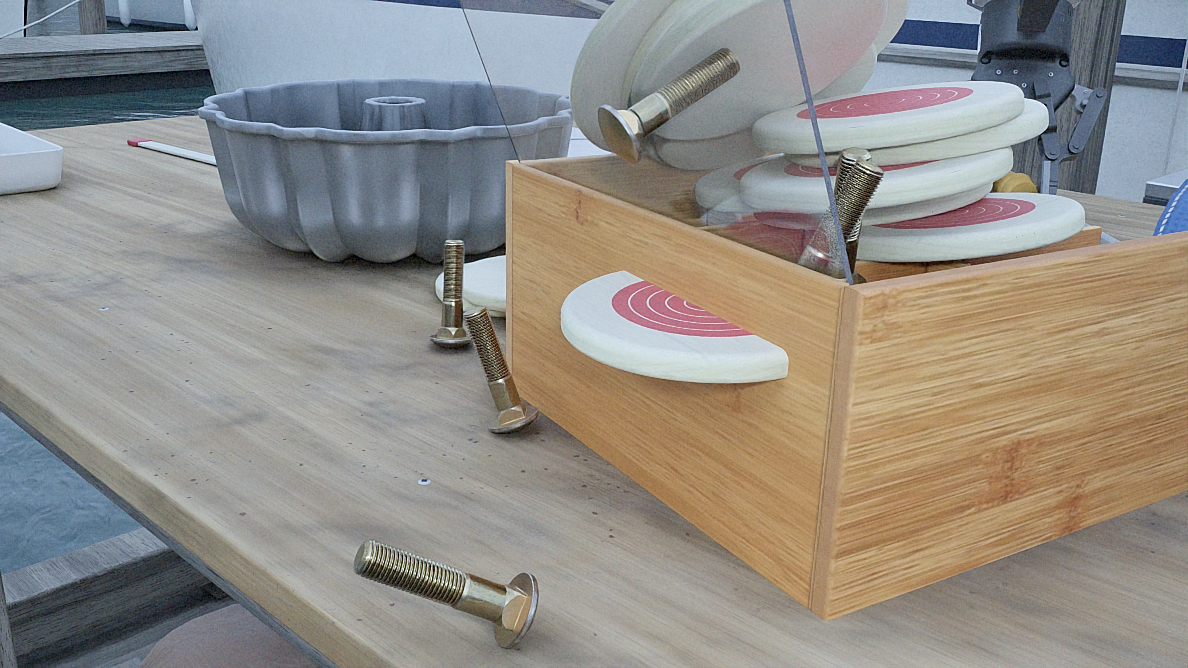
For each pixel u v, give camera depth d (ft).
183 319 2.032
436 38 15.401
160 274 2.307
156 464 1.461
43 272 2.301
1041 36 2.962
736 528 1.267
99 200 2.961
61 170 3.088
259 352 1.877
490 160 2.287
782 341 1.146
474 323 1.535
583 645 1.103
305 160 2.215
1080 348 1.242
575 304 1.272
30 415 1.700
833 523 1.119
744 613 1.164
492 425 1.581
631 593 1.195
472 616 1.146
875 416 1.097
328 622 1.147
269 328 1.996
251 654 3.200
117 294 2.168
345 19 17.029
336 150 2.192
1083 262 1.198
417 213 2.283
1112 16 7.491
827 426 1.105
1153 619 1.168
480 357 1.555
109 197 2.999
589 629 1.129
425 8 15.433
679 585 1.213
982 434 1.195
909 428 1.129
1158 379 1.345
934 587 1.221
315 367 1.816
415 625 1.128
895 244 1.343
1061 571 1.258
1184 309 1.329
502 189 2.332
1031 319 1.180
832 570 1.135
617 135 1.237
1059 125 7.680
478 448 1.536
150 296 2.160
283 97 2.787
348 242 2.307
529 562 1.251
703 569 1.246
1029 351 1.195
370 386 1.743
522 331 1.678
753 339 1.172
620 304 1.272
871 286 1.054
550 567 1.242
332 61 17.655
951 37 10.204
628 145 1.237
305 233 2.289
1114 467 1.352
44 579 5.134
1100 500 1.358
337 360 1.850
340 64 17.466
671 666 1.073
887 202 1.248
